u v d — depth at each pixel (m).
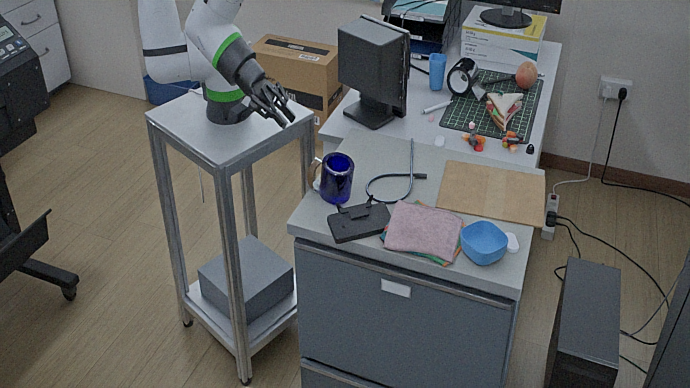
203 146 1.892
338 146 1.999
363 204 1.556
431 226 1.494
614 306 1.992
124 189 3.238
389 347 1.627
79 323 2.521
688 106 2.972
